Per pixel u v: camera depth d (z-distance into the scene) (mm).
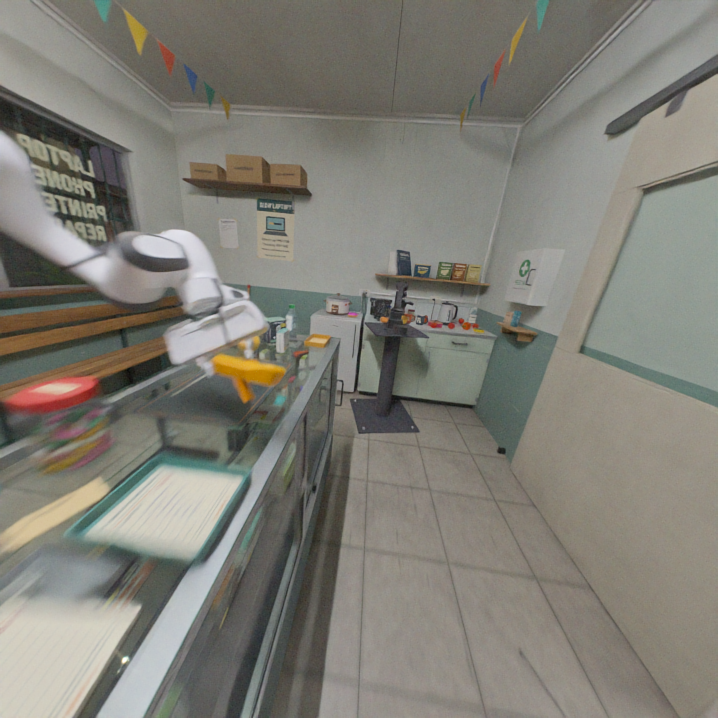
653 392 930
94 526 320
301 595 975
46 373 1609
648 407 941
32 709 189
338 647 850
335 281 2736
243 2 1383
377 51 1613
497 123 2166
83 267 454
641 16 1195
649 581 877
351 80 1880
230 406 611
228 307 507
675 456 845
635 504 947
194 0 1396
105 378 2066
